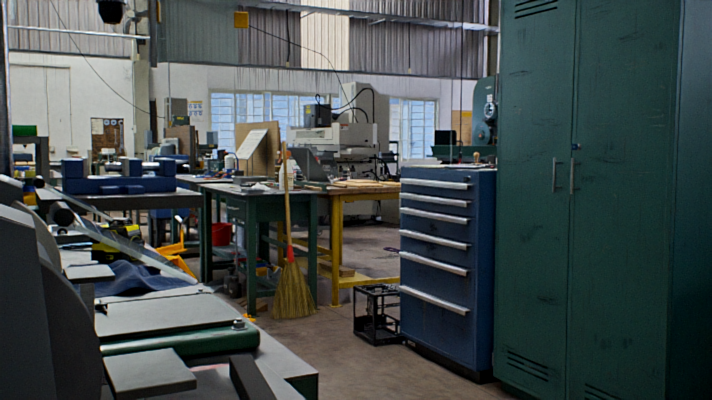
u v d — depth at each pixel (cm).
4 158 96.1
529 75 278.1
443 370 331.3
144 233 833.7
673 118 218.8
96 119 964.7
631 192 234.3
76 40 1063.0
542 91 271.6
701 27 220.8
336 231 455.4
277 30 1213.2
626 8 234.1
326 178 489.8
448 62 1387.6
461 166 329.7
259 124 596.4
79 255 189.3
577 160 256.0
